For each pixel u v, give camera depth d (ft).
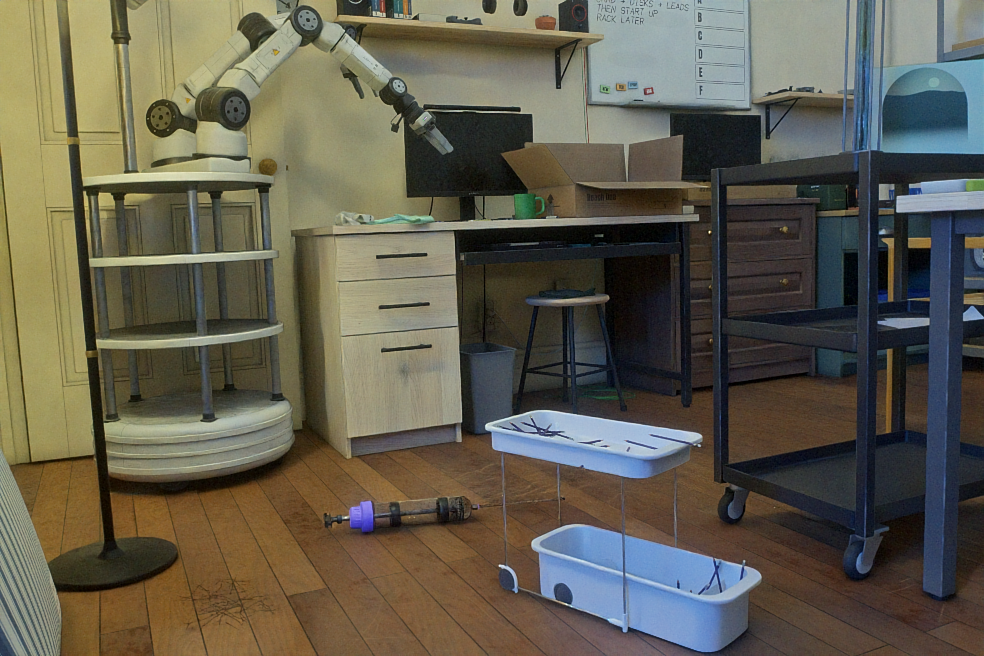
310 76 10.464
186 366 9.541
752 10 13.279
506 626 4.916
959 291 4.793
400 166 11.055
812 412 10.078
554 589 5.190
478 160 10.732
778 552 5.851
